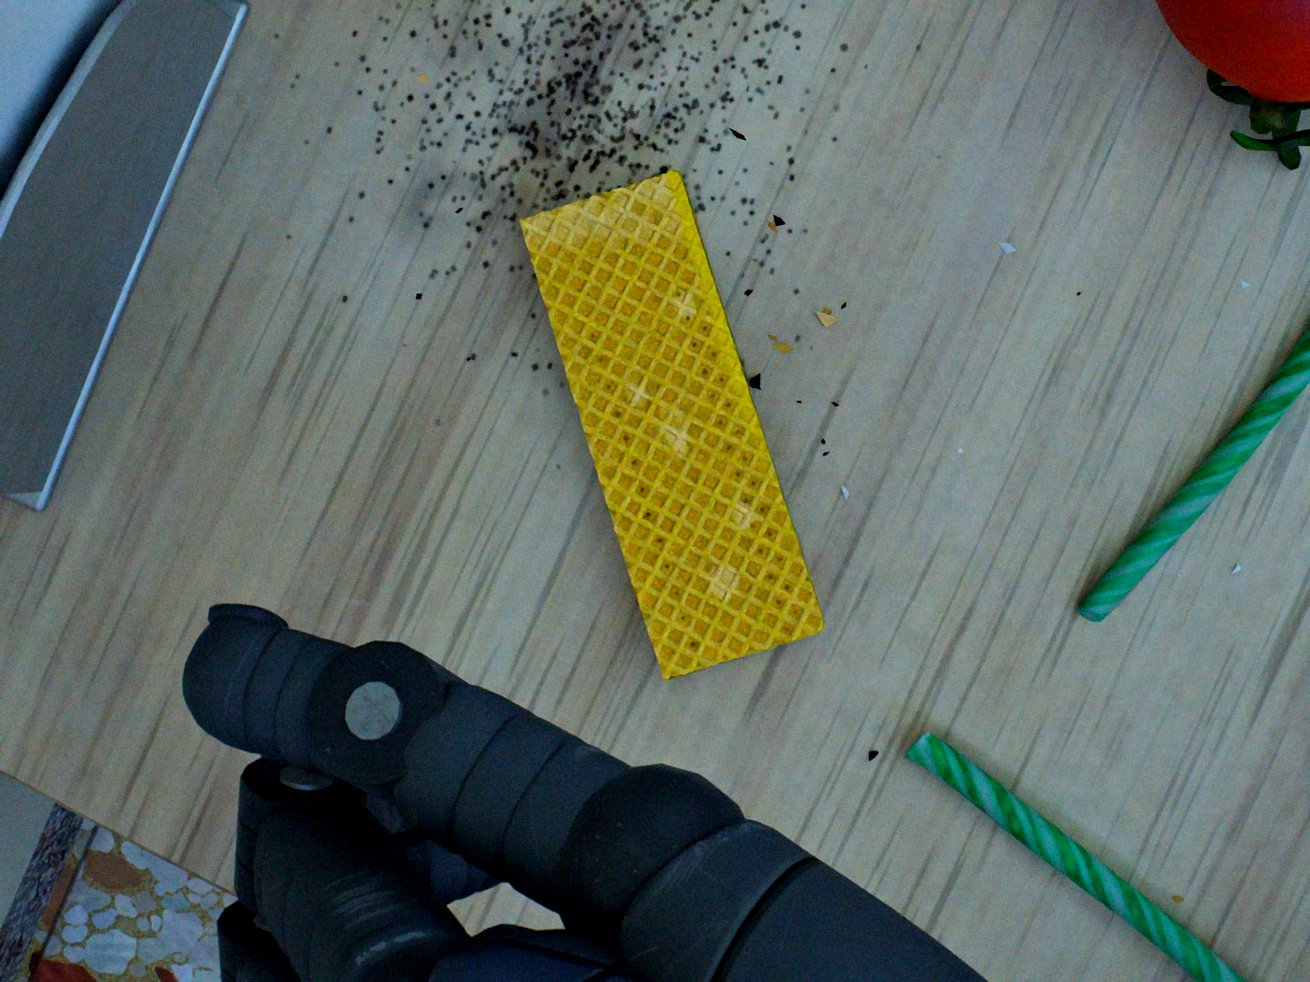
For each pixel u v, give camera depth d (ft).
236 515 1.575
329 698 0.757
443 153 1.618
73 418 1.568
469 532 1.576
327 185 1.613
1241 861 1.549
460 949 0.680
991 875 1.545
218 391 1.588
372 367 1.593
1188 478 1.591
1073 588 1.578
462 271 1.605
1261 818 1.554
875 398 1.596
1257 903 1.544
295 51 1.627
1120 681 1.568
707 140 1.623
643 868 0.693
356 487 1.580
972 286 1.610
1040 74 1.634
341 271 1.603
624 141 1.622
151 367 1.590
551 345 1.598
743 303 1.605
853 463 1.589
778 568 1.533
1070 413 1.597
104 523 1.572
